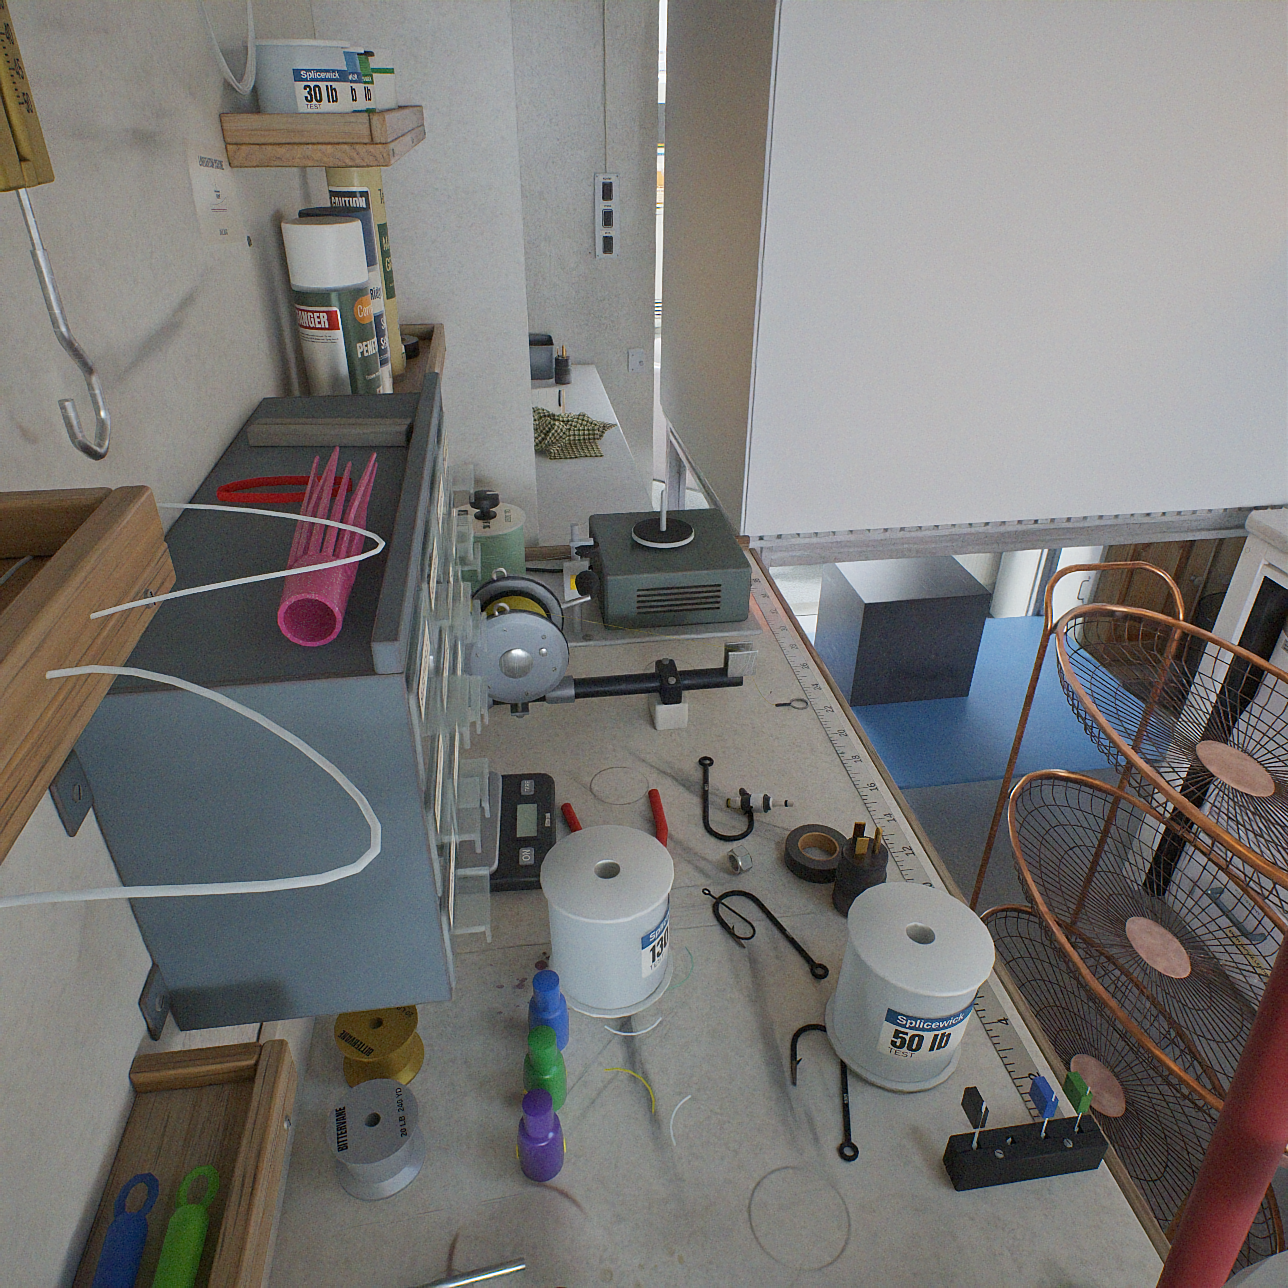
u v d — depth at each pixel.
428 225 1.287
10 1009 0.332
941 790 2.408
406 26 1.167
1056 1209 0.636
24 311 0.377
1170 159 1.394
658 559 1.301
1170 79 1.335
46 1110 0.351
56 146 0.414
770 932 0.847
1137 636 2.759
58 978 0.367
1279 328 1.566
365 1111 0.646
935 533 1.671
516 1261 0.598
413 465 0.566
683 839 0.952
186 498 0.554
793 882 0.901
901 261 1.408
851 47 1.250
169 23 0.577
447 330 1.362
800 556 1.664
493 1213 0.631
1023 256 1.434
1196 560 2.634
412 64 1.188
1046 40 1.283
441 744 0.519
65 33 0.430
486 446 1.460
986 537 1.705
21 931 0.343
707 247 1.686
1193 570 2.651
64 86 0.425
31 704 0.221
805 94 1.271
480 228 1.299
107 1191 0.389
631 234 2.496
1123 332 1.525
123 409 0.470
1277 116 1.386
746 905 0.875
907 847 0.942
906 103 1.296
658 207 6.493
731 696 1.178
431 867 0.451
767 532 1.609
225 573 0.473
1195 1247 0.329
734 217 1.493
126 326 0.480
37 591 0.241
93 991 0.395
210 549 0.498
